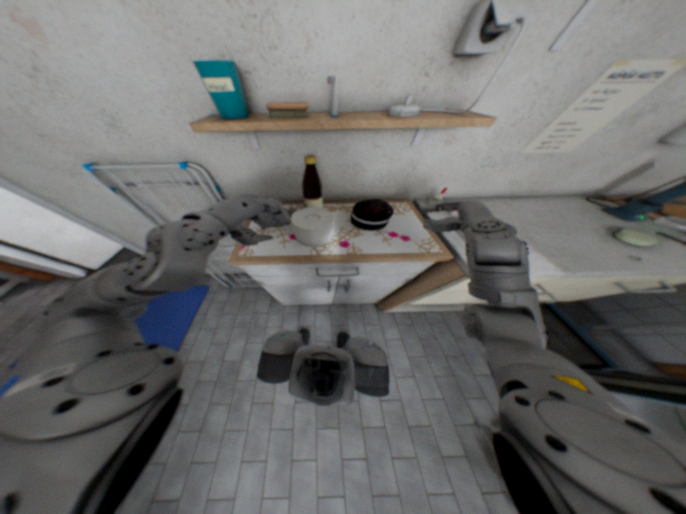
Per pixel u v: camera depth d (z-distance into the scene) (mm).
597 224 537
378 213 475
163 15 282
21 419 77
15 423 76
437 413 782
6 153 477
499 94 382
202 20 287
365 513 607
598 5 281
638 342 939
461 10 283
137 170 531
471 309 242
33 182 562
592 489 70
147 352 125
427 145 480
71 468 69
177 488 649
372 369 385
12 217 1001
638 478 69
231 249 994
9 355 968
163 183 569
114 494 82
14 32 294
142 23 288
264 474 669
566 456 79
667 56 335
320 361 316
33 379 95
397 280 676
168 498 633
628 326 849
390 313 1109
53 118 406
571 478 74
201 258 189
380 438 731
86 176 546
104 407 87
